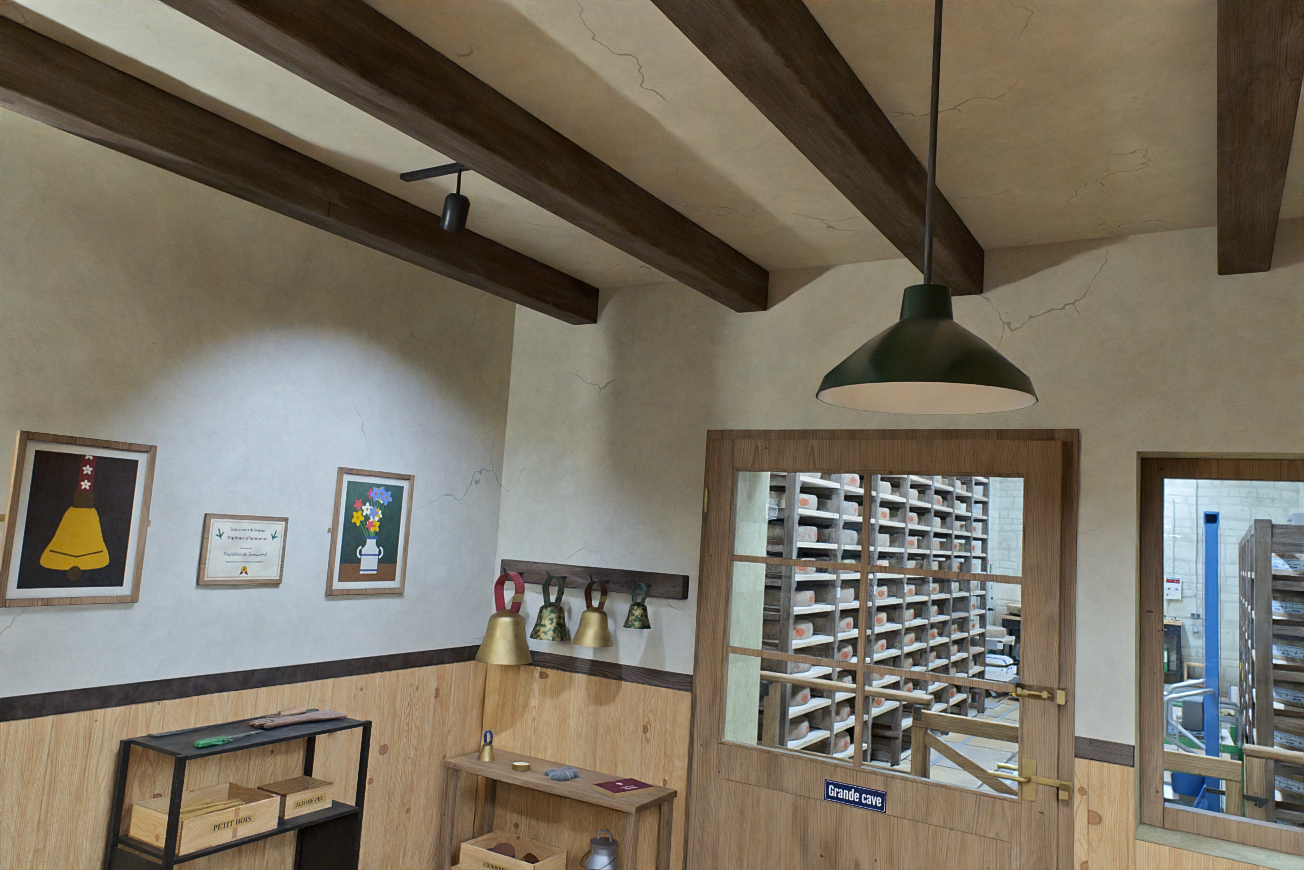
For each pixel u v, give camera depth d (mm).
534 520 4430
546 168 2625
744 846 3631
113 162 2968
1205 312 3094
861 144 2278
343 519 3726
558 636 4054
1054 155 2635
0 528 2700
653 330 4208
